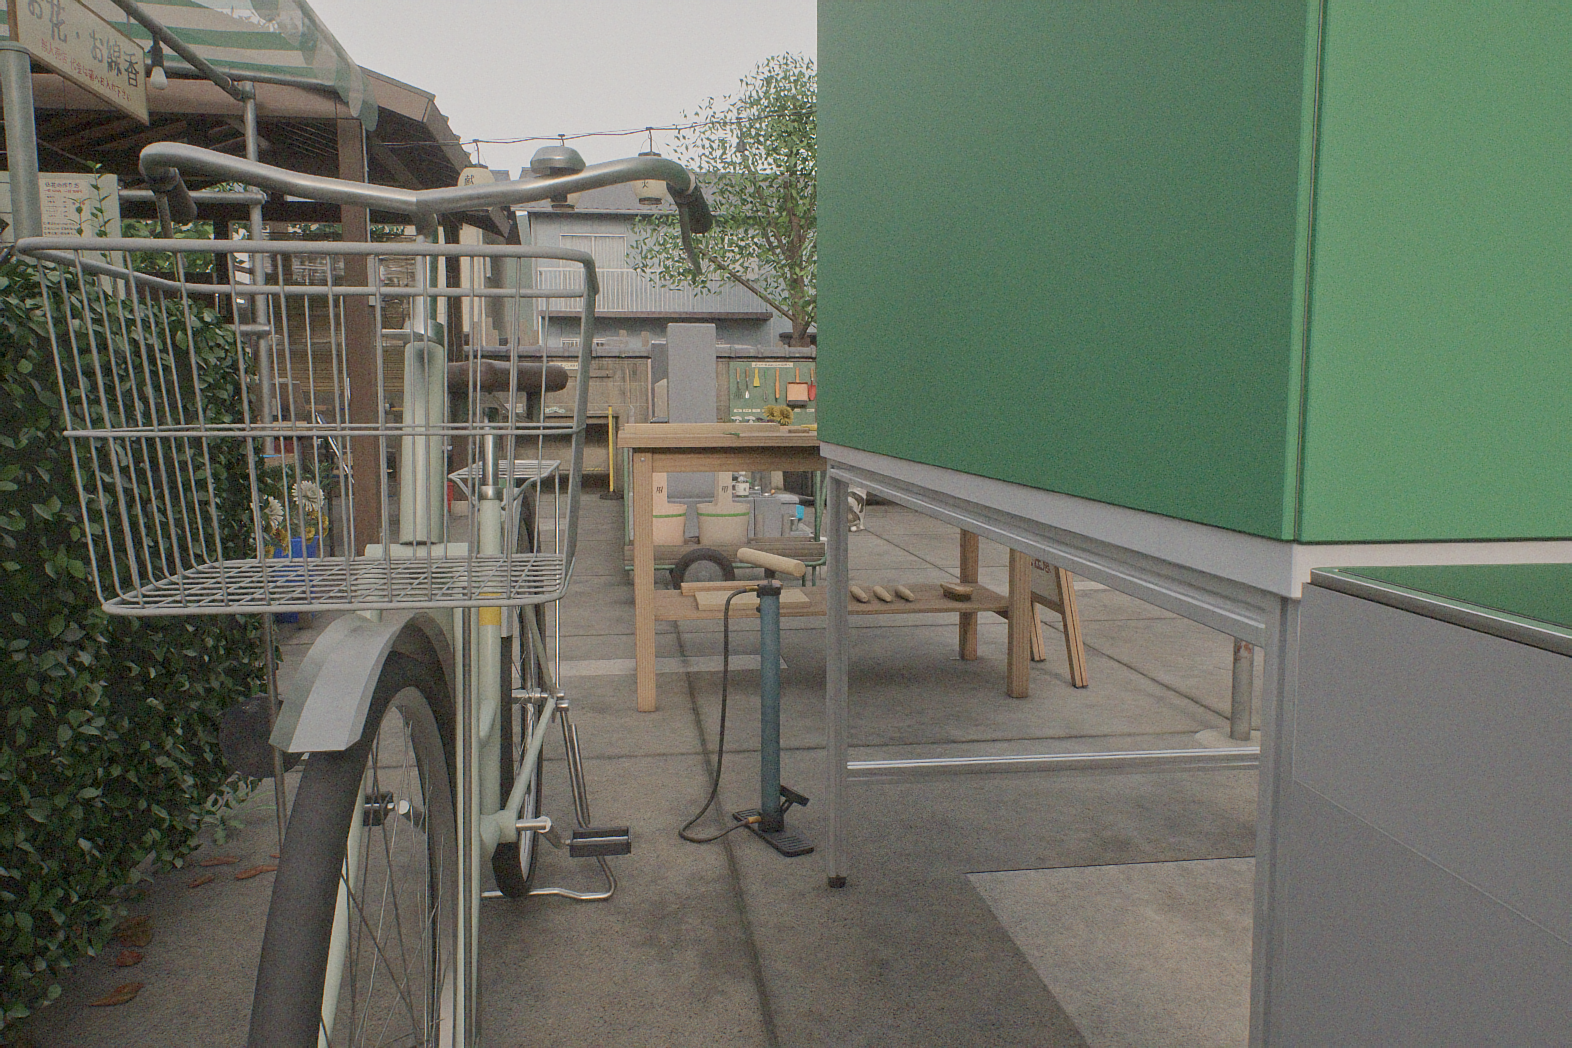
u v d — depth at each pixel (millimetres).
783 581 5602
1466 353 531
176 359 1901
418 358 1099
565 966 1782
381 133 5971
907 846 2257
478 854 999
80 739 1440
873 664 3822
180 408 918
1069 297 802
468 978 889
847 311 1685
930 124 1182
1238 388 575
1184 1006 1661
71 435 709
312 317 8701
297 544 4540
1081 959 1800
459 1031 924
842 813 2050
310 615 4479
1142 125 681
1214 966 1778
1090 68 759
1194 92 617
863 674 3682
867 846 2257
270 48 4743
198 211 8472
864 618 4637
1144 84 678
